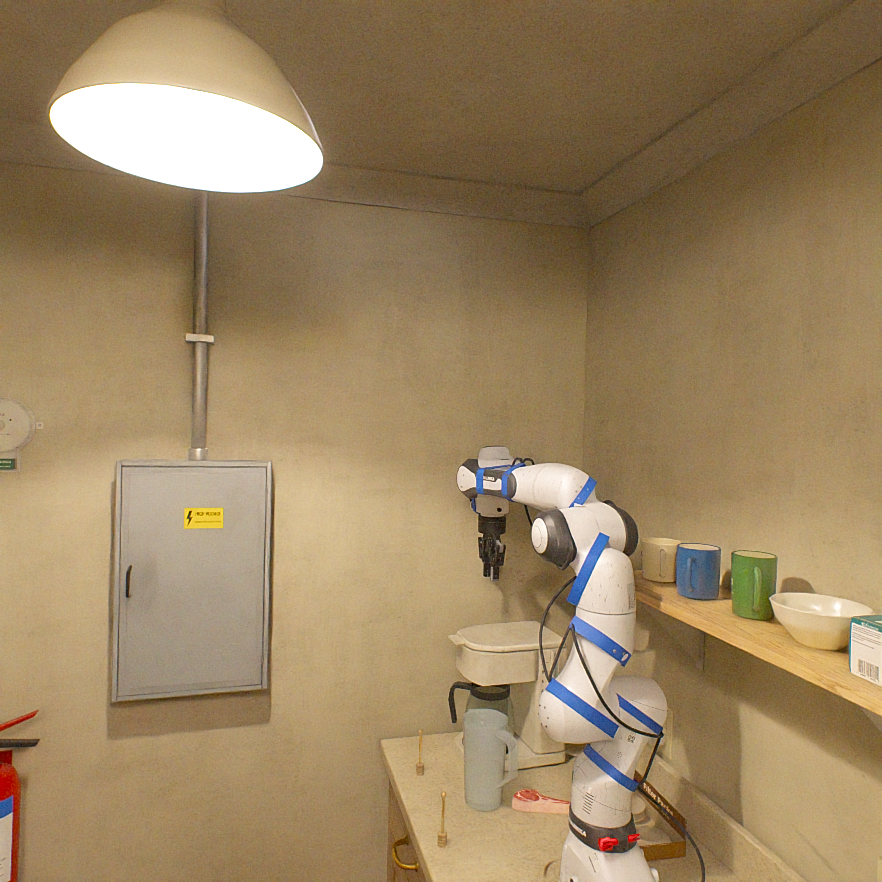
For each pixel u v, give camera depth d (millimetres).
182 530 1656
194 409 1697
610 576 1227
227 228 1757
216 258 1752
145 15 782
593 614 1234
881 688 876
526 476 1481
